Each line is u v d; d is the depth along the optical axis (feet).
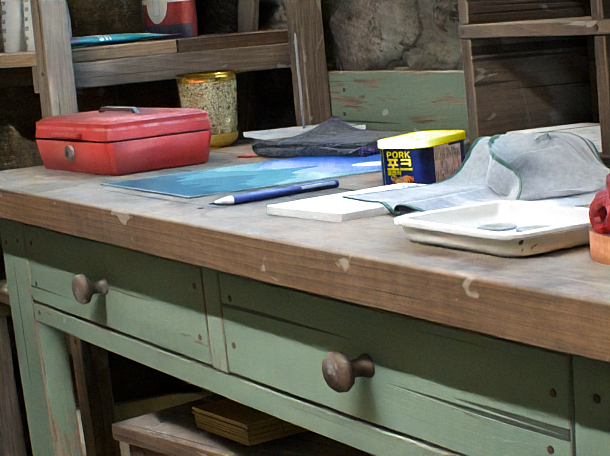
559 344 2.687
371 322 3.552
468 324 2.927
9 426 7.647
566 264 2.937
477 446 3.252
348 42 6.777
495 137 4.099
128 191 4.834
